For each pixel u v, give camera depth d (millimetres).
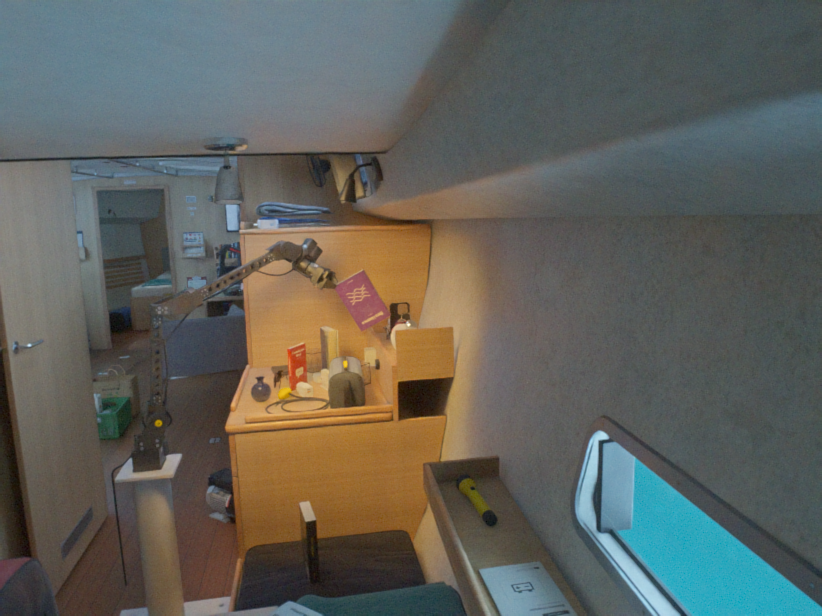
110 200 8994
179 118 846
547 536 1055
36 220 2338
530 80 433
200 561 2558
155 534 1930
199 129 951
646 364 839
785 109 217
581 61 348
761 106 222
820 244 532
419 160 1033
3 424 2192
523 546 1039
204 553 2621
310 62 573
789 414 566
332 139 1126
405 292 2512
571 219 1114
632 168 391
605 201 559
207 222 7166
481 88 555
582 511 952
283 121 906
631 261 889
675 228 772
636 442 819
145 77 604
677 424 745
